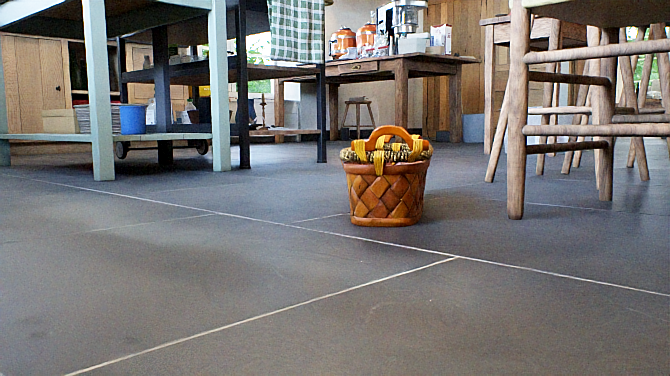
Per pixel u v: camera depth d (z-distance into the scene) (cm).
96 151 208.9
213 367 47.7
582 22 128.8
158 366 48.1
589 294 66.6
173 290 70.0
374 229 108.3
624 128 101.6
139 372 47.0
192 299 66.3
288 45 257.2
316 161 305.9
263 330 56.0
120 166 284.1
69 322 59.2
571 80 126.7
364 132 729.3
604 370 46.5
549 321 57.8
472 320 58.2
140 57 456.8
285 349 51.2
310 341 53.0
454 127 550.5
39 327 57.9
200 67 277.1
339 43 594.7
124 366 48.2
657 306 62.3
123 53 336.6
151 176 226.7
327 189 175.1
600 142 138.1
